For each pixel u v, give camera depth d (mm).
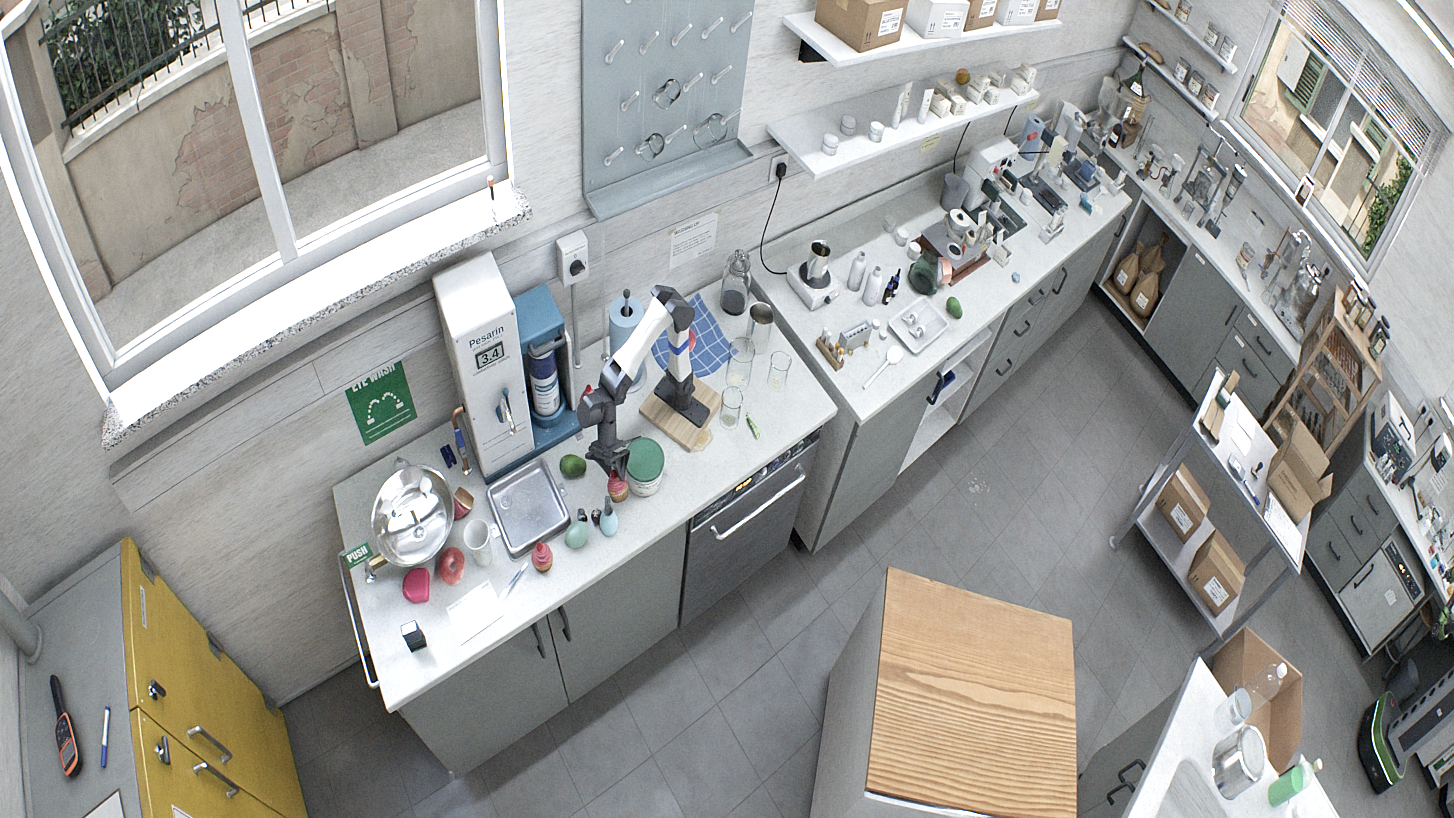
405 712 1513
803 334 2403
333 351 1459
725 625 2661
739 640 2632
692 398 2111
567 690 2138
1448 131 1996
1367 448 2762
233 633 1664
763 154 2220
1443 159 2104
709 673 2529
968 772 1668
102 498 1066
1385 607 2619
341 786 1920
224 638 1640
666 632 2441
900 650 1873
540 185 1726
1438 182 2183
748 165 2201
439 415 1914
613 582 1898
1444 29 1516
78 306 869
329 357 1458
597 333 2231
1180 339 3889
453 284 1547
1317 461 2309
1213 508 3467
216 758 1238
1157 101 4123
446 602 1598
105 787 755
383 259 1444
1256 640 2583
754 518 2330
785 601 2768
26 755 644
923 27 2056
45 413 834
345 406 1624
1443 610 2036
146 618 1097
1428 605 2436
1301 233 3095
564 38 1517
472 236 1543
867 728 1782
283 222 1258
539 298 1784
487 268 1598
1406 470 2506
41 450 847
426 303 1610
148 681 1001
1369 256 2887
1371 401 2997
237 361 1195
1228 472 2442
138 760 839
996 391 3722
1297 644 2903
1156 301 4430
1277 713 2541
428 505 1659
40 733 705
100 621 962
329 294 1349
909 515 3125
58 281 798
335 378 1504
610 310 1983
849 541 2991
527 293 1787
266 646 1815
